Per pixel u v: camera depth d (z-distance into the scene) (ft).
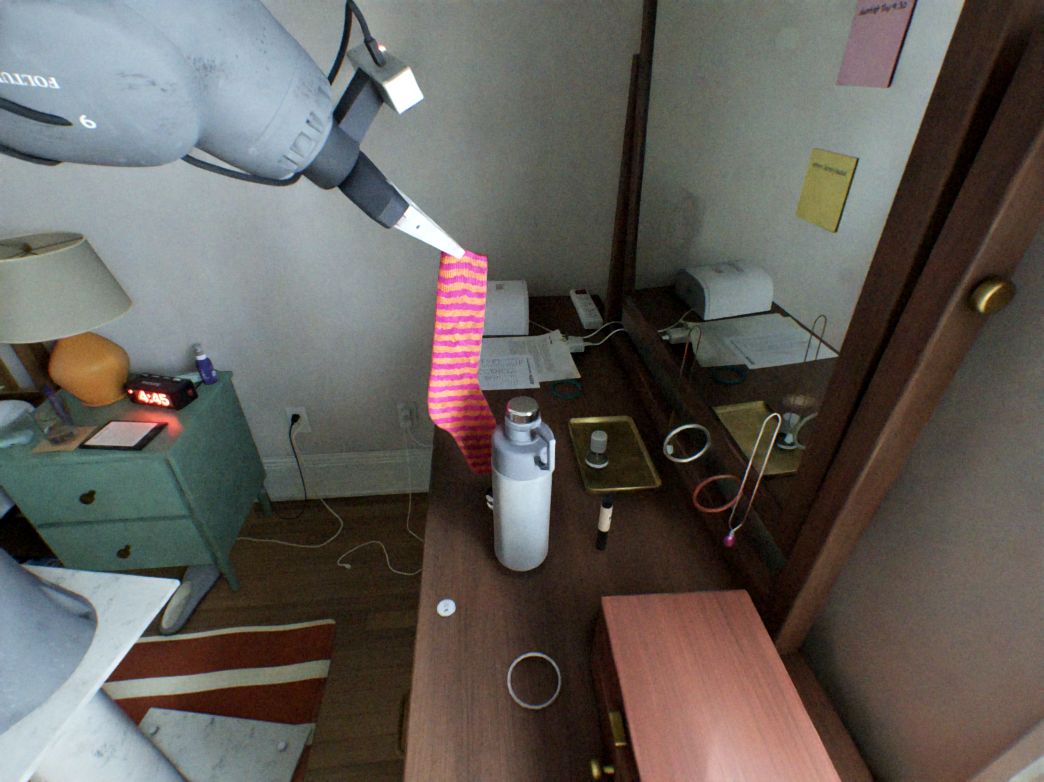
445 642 1.995
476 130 4.298
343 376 5.502
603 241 4.946
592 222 4.831
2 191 4.206
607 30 3.995
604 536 2.323
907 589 1.669
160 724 4.120
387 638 4.822
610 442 3.048
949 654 1.526
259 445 5.905
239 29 0.987
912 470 1.629
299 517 6.095
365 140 4.258
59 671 2.291
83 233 4.447
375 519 6.080
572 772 1.632
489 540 2.426
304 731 4.088
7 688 2.131
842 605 1.981
